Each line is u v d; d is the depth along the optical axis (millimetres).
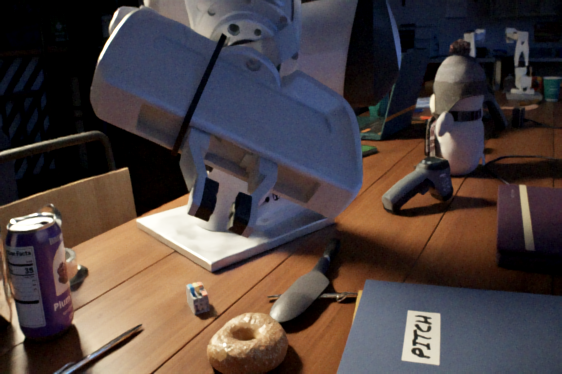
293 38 394
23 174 4977
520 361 448
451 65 1109
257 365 496
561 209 824
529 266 684
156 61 328
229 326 550
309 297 622
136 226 947
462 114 1113
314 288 649
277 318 588
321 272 690
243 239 816
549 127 1640
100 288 708
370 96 491
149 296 679
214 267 740
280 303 607
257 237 821
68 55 7395
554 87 2186
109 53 312
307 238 847
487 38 5103
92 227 1260
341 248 800
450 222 880
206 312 632
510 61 2754
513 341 478
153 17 346
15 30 4561
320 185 356
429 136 1200
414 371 446
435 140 1157
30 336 571
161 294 683
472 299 560
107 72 305
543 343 471
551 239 710
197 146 319
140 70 317
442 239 811
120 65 311
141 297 677
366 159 1354
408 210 951
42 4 6929
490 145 1439
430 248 780
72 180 4762
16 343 580
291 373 507
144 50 327
